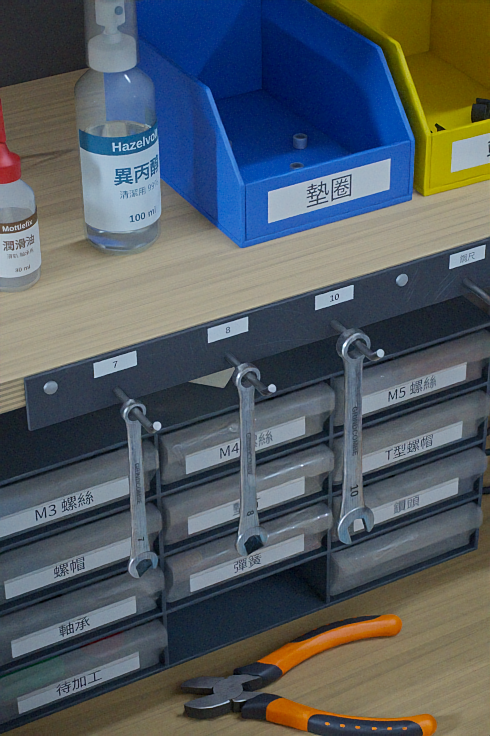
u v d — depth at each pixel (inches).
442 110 40.14
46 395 31.78
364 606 47.41
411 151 36.15
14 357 31.93
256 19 40.21
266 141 38.91
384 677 45.10
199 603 47.41
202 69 40.13
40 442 40.94
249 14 40.05
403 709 44.13
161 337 32.52
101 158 33.73
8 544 40.76
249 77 40.89
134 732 43.57
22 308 33.37
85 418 41.74
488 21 40.30
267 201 34.91
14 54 41.73
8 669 42.64
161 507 42.55
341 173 35.48
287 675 45.21
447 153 36.64
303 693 44.65
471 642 46.17
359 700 44.41
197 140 35.56
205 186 35.84
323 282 34.04
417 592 47.87
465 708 44.13
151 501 42.74
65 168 38.27
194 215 36.39
